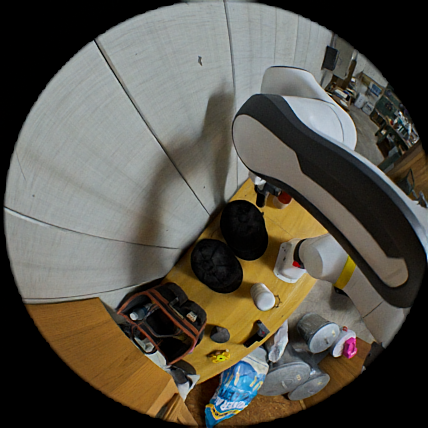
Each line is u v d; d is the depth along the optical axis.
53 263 0.104
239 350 0.476
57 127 0.051
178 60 0.100
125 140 0.139
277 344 0.634
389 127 0.982
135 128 0.139
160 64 0.091
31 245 0.060
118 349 0.151
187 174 0.306
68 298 0.147
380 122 1.643
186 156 0.263
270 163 0.108
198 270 0.478
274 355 0.640
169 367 0.407
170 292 0.527
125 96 0.096
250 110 0.096
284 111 0.078
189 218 0.466
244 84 0.220
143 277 0.440
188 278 0.623
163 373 0.161
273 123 0.084
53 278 0.105
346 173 0.052
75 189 0.112
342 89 1.060
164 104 0.146
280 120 0.080
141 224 0.277
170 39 0.065
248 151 0.121
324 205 0.078
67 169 0.089
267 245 0.617
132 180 0.192
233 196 0.715
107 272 0.249
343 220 0.065
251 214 0.504
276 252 0.609
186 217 0.442
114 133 0.120
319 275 0.245
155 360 0.369
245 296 0.568
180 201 0.355
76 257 0.152
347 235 0.066
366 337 0.674
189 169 0.299
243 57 0.151
